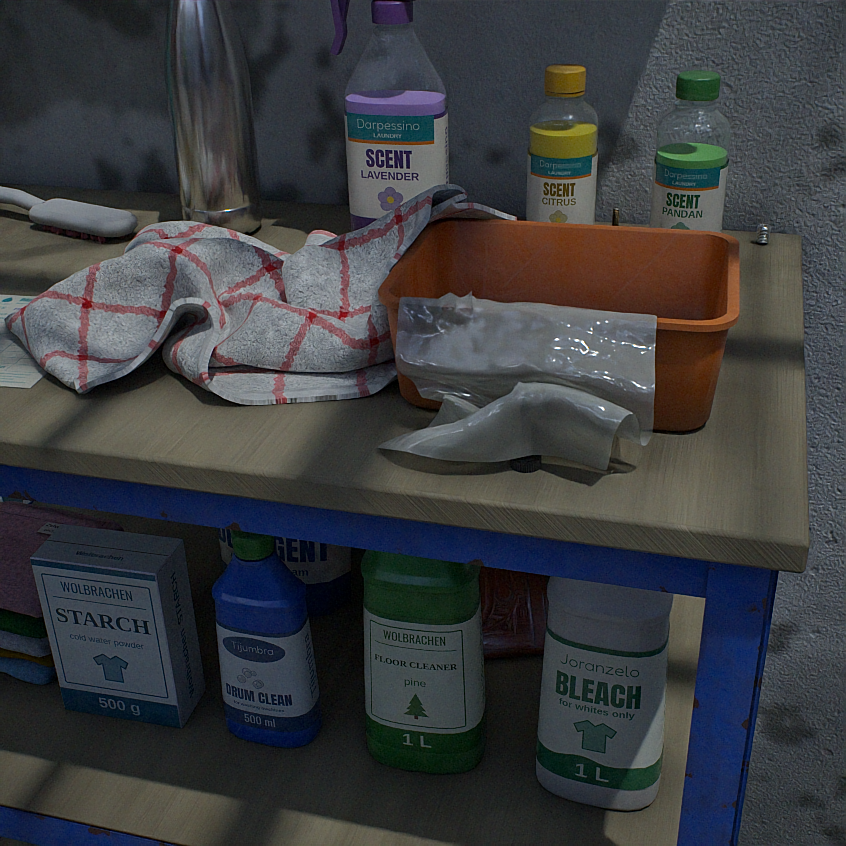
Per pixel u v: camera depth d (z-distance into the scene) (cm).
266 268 80.7
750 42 90.8
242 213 97.0
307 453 65.1
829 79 90.5
